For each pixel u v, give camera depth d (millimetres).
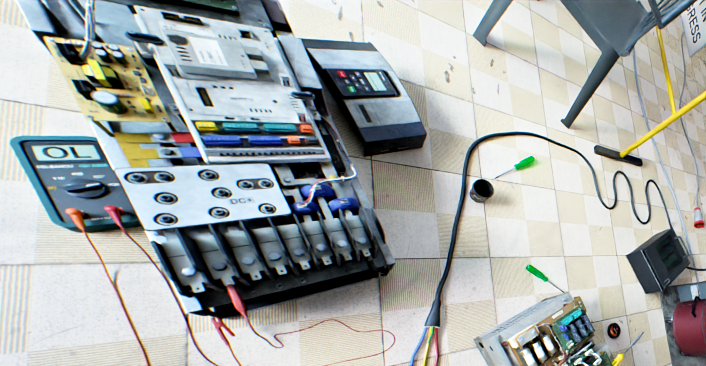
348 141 856
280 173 607
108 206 553
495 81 1221
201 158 548
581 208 1403
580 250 1350
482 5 1248
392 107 849
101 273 563
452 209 1012
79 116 579
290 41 630
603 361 974
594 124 1576
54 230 541
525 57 1350
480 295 1020
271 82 587
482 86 1176
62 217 532
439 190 995
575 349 966
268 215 570
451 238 985
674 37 2431
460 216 1025
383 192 889
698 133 2390
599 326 1340
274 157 588
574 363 920
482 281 1033
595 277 1379
